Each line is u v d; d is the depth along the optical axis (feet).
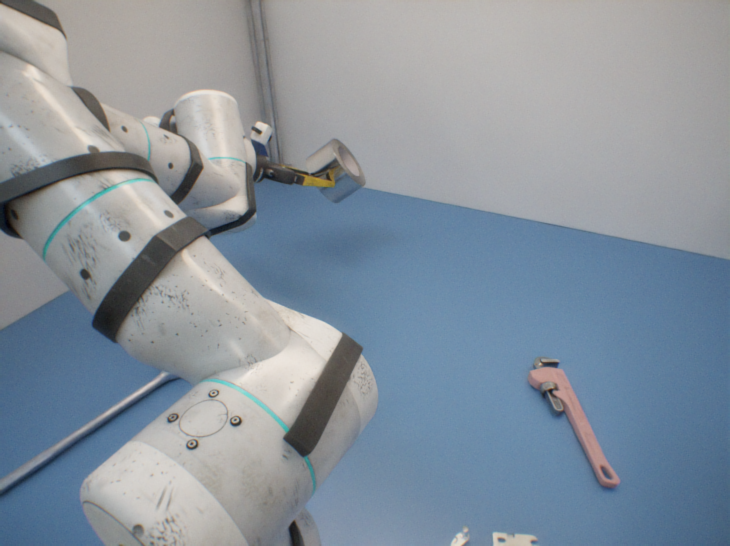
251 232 4.684
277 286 3.943
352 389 1.267
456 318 3.560
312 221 4.836
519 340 3.350
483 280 3.942
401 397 2.962
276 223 4.820
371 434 2.745
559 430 2.734
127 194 1.219
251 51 5.101
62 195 1.167
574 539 2.235
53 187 1.167
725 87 3.542
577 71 3.938
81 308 3.764
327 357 1.259
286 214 4.973
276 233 4.656
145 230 1.198
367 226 4.725
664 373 3.064
